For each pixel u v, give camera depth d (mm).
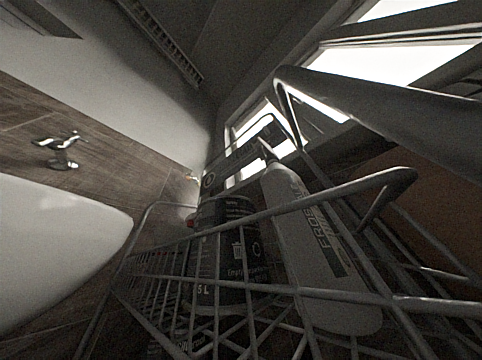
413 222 52
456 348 107
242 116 1429
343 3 839
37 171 353
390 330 201
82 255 148
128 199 494
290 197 141
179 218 628
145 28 1195
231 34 1545
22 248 109
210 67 1798
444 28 400
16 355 233
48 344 258
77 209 145
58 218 130
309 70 91
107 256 186
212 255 151
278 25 1508
